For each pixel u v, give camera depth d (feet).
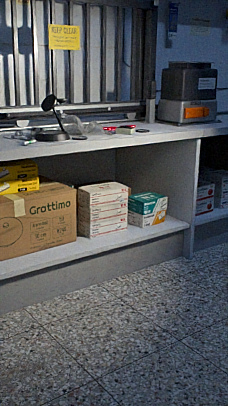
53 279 5.035
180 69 5.787
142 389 3.683
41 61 6.055
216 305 4.982
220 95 8.283
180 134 5.393
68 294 5.180
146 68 6.225
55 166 6.568
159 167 6.353
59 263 4.908
